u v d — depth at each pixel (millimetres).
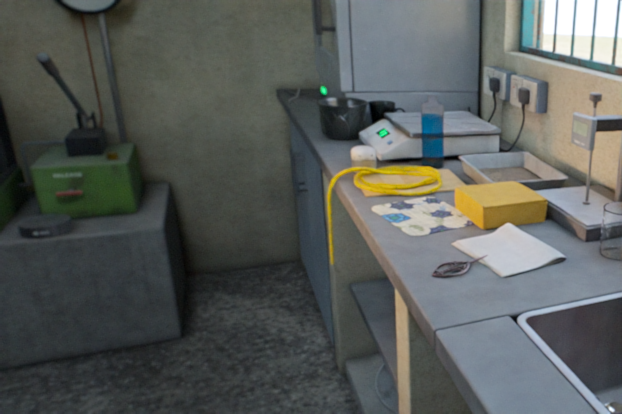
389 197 1396
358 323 2119
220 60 2566
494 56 2059
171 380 2059
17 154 2333
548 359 820
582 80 1583
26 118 2311
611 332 1024
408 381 1220
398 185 1450
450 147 1735
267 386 2066
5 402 1897
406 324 1176
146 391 1996
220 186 2728
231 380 2083
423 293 962
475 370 774
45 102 2323
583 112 1597
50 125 2354
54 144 2379
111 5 2235
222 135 2664
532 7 1958
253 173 2779
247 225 2842
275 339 2341
